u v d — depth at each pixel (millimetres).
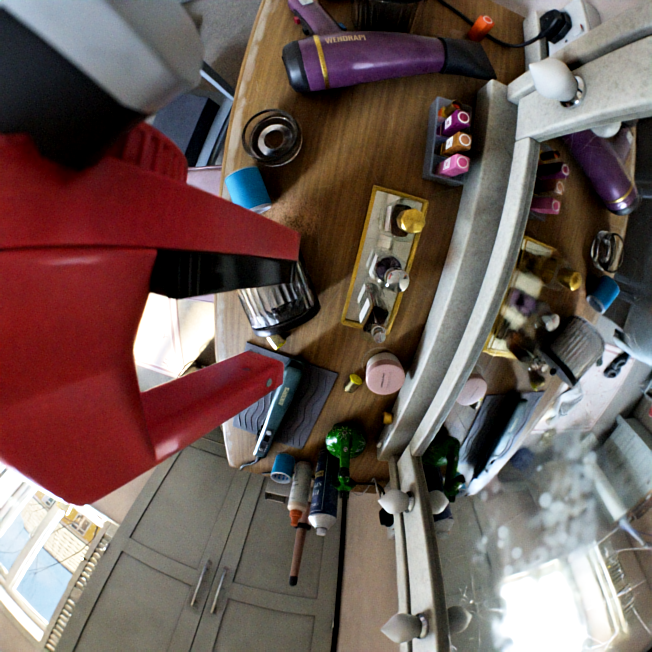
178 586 515
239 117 273
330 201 317
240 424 507
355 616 431
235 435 533
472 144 250
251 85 251
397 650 199
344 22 194
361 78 209
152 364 1483
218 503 930
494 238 263
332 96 253
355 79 210
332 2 175
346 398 448
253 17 602
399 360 405
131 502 1139
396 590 338
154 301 1276
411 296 359
